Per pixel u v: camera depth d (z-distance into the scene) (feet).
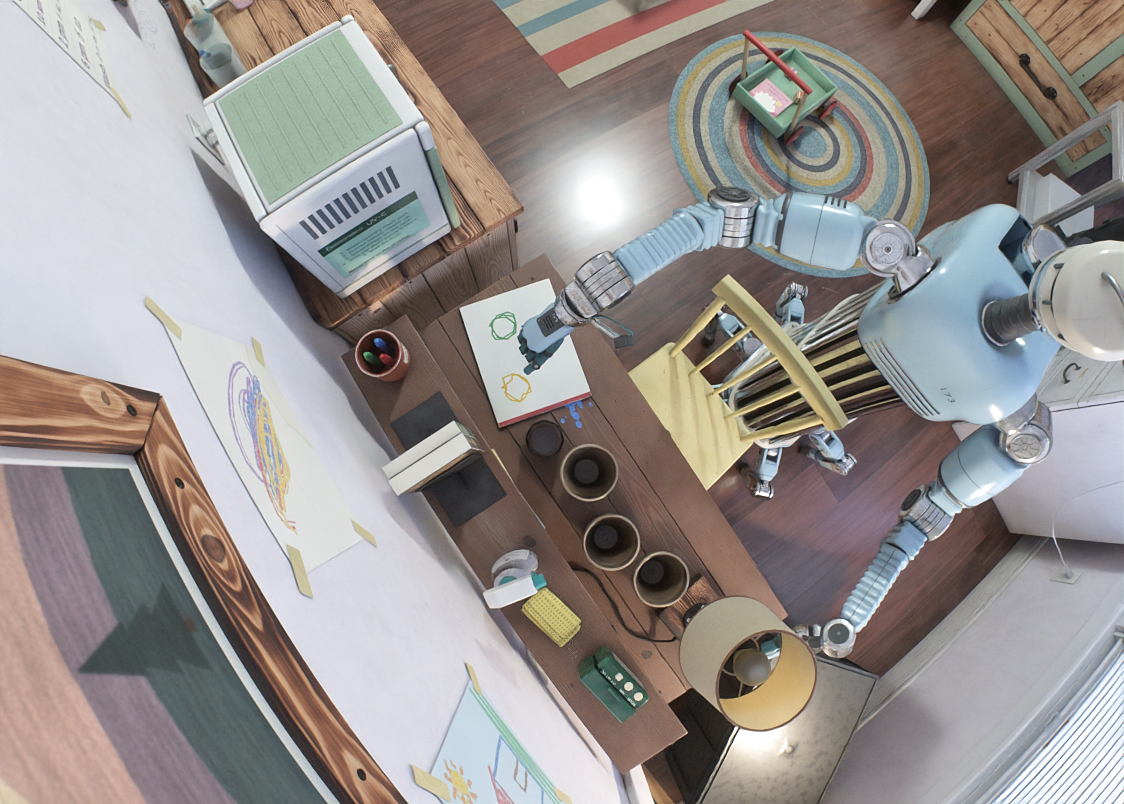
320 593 1.473
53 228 1.081
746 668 2.594
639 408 3.965
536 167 6.818
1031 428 2.589
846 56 7.434
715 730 4.998
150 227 1.687
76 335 1.009
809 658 2.552
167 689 0.706
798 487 6.381
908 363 2.954
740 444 4.938
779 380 4.690
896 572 3.201
